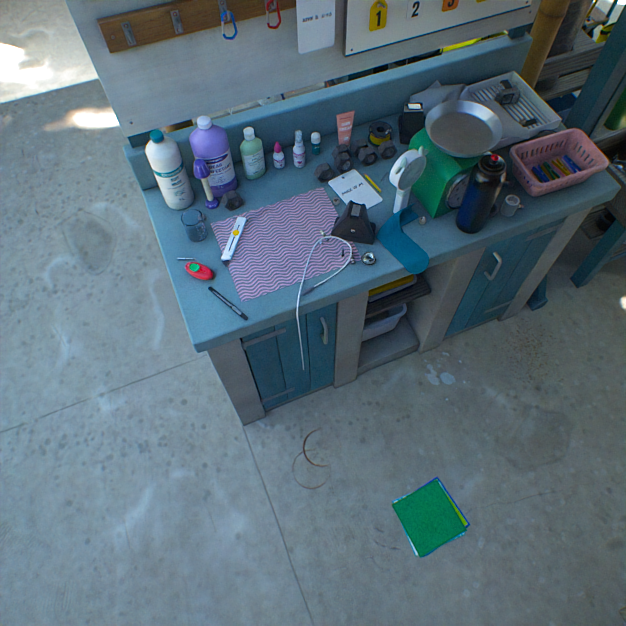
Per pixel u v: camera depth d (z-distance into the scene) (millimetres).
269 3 1155
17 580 1758
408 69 1557
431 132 1326
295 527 1837
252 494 1893
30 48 3187
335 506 1871
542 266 1878
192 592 1739
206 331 1281
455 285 1697
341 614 1706
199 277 1341
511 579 1755
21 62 3121
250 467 1940
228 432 2006
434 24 1420
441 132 1326
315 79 1435
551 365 2140
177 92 1299
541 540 1814
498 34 2729
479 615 1703
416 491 1887
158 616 1705
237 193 1454
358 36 1354
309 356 1709
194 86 1304
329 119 1565
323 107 1517
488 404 2058
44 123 2859
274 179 1528
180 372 2129
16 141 2791
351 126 1506
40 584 1752
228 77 1321
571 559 1784
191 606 1719
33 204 2573
